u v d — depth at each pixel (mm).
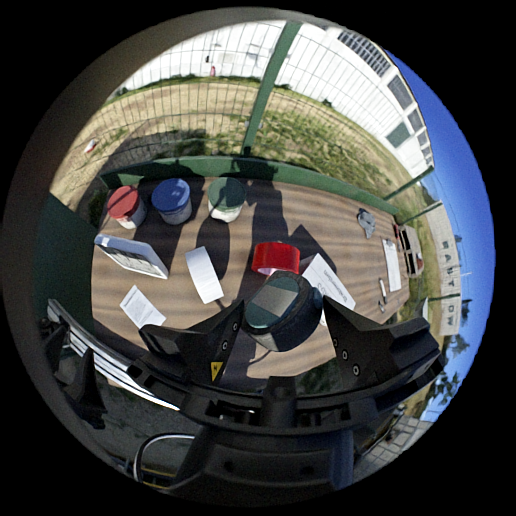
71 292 315
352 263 480
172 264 338
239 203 327
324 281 323
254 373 315
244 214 416
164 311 306
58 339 57
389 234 644
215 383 72
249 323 109
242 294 361
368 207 626
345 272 460
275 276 148
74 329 176
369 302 464
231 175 430
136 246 198
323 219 490
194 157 337
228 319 94
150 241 336
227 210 336
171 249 346
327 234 477
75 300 333
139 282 306
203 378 62
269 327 95
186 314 318
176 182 307
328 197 534
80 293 378
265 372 321
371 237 562
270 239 416
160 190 292
